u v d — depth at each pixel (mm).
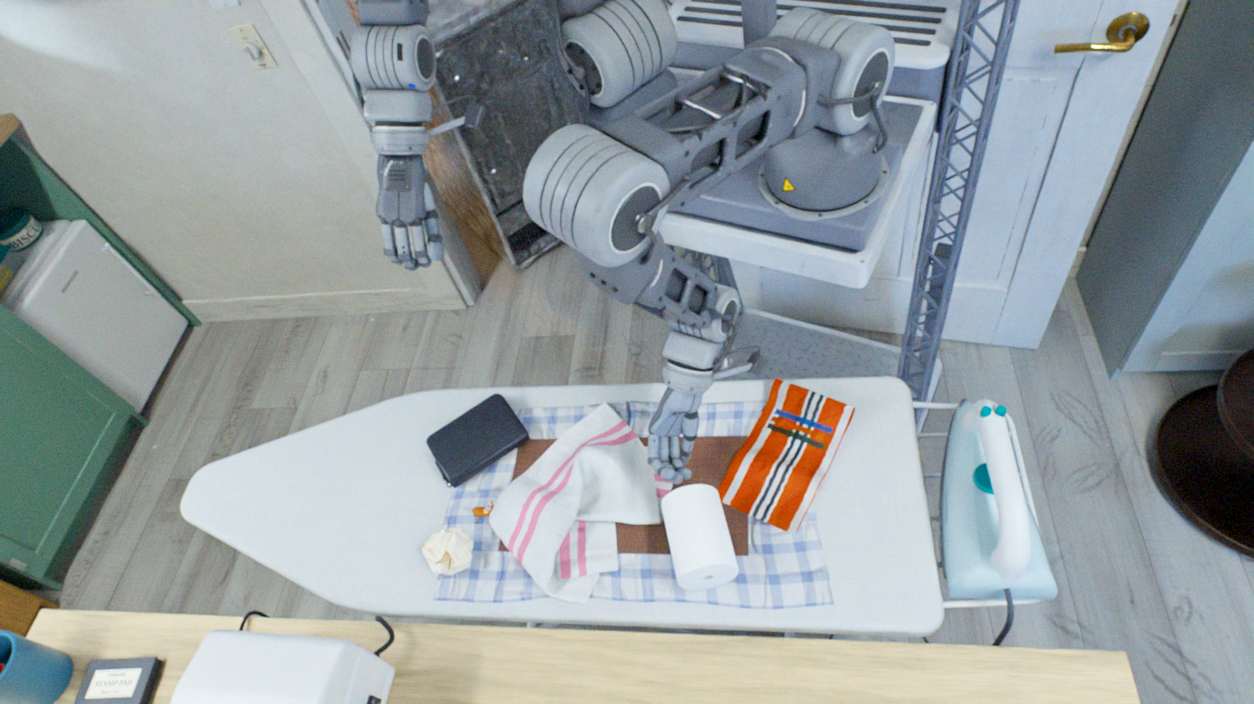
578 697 915
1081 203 1668
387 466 1169
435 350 2512
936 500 1897
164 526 2296
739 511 1015
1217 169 1478
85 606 2182
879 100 866
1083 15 1358
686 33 1192
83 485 2292
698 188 714
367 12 821
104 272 2420
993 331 2071
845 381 1106
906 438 1035
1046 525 1811
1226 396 1650
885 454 1027
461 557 1021
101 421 2369
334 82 1900
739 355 2046
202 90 1980
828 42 801
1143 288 1796
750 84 746
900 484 998
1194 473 1802
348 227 2348
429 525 1094
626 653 935
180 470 2414
